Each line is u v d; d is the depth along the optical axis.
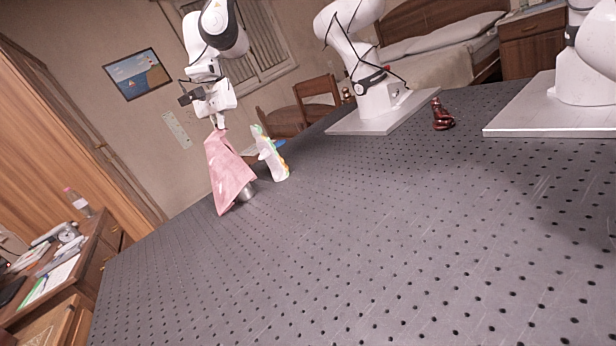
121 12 2.651
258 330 0.405
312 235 0.547
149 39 2.803
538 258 0.319
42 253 1.304
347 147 0.862
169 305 0.555
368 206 0.549
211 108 0.781
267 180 0.920
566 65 0.509
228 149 0.773
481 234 0.379
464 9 2.529
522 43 2.078
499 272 0.324
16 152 1.503
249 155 2.419
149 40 2.805
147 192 2.905
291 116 2.188
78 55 2.530
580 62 0.479
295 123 2.198
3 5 2.239
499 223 0.382
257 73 3.531
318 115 1.727
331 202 0.623
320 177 0.760
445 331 0.295
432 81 1.917
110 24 2.620
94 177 1.704
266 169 1.023
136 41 2.748
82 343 0.745
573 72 0.497
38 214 1.589
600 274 0.278
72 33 2.486
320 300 0.402
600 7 0.300
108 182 1.746
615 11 0.288
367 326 0.338
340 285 0.410
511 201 0.405
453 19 2.647
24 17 2.312
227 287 0.523
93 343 0.556
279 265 0.517
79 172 1.661
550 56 1.996
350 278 0.413
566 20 1.882
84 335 0.774
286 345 0.364
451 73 1.991
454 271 0.350
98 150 2.016
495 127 0.560
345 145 0.884
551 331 0.257
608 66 0.300
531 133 0.506
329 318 0.370
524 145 0.501
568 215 0.348
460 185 0.484
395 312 0.338
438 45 2.419
